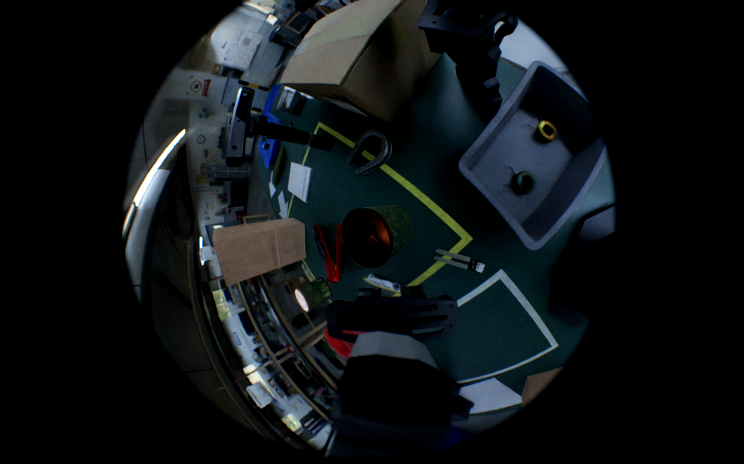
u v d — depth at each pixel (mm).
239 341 3116
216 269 4538
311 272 458
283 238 380
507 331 134
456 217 189
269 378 2654
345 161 303
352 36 92
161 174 885
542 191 107
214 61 1167
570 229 80
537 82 59
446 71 150
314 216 397
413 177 221
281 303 3799
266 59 2223
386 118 200
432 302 124
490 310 158
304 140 259
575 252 69
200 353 1227
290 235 399
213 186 3609
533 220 109
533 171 111
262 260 327
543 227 86
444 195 196
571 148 64
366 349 67
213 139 2774
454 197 187
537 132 92
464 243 184
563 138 70
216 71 1350
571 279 69
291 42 1739
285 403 2086
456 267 194
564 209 64
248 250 292
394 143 231
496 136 131
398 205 243
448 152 183
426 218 217
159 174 844
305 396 904
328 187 345
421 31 94
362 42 88
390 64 124
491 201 114
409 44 108
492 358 141
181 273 2213
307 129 385
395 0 51
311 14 1113
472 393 145
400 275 255
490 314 157
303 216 437
